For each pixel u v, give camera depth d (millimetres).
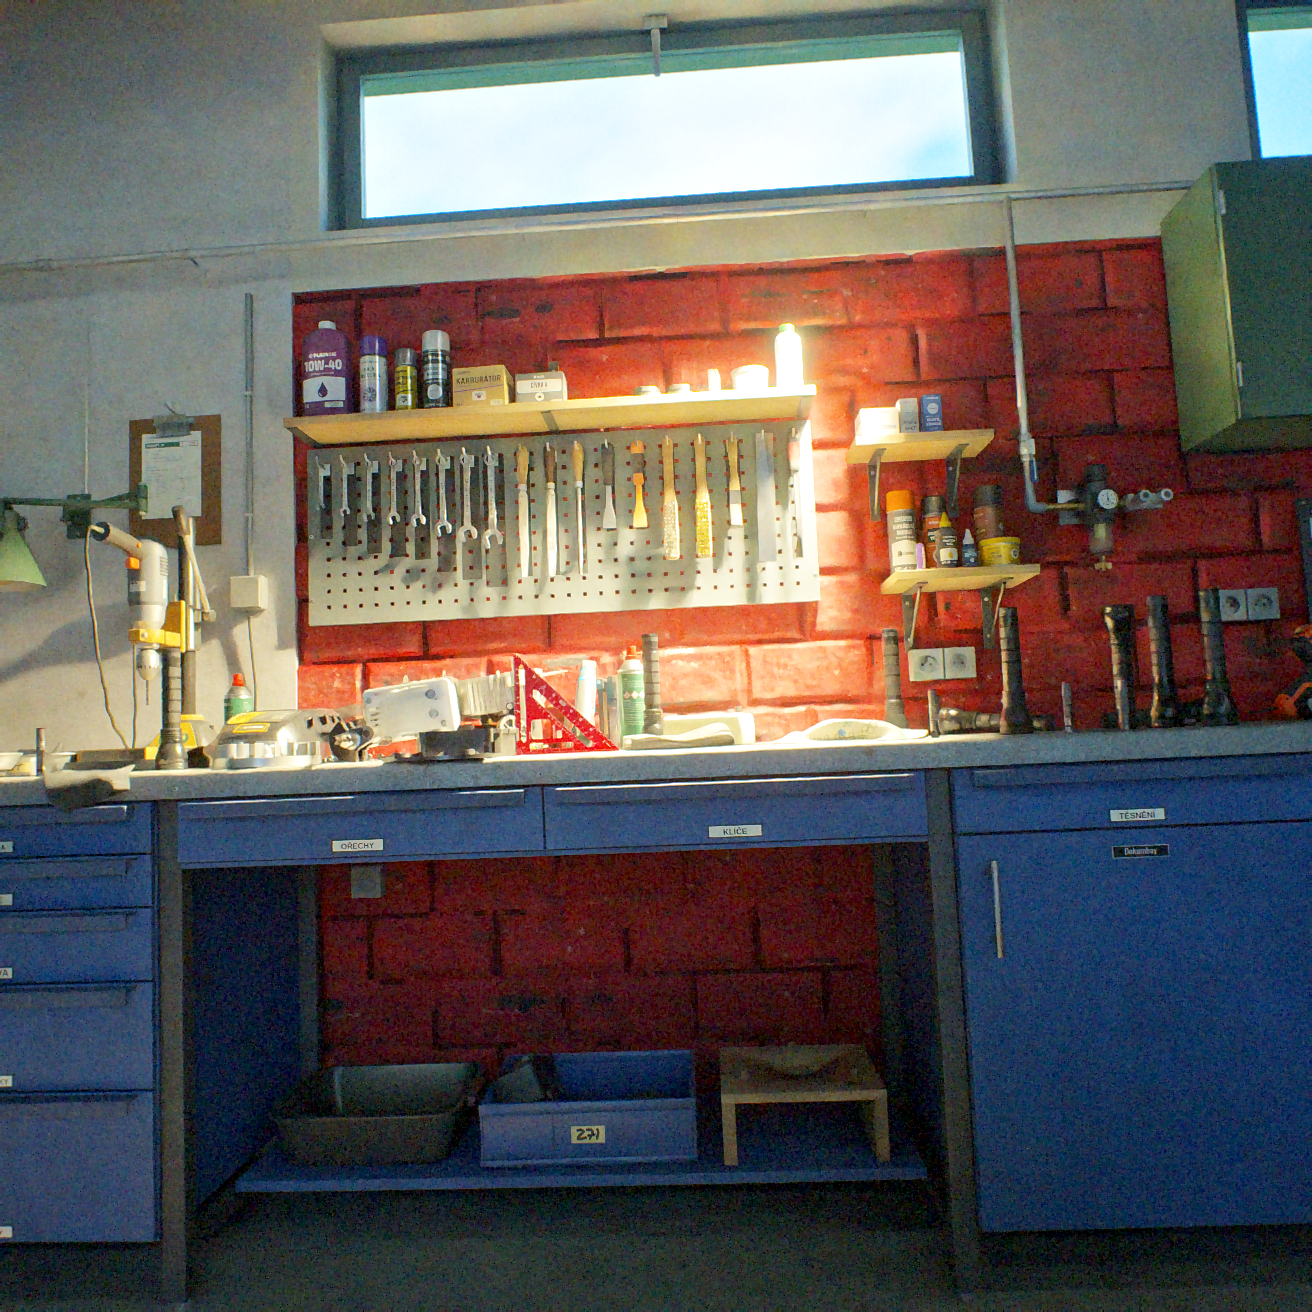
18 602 2464
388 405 2464
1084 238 2393
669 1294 1673
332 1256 1846
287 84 2538
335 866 2375
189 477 2456
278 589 2431
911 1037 2117
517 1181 1829
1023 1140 1595
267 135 2530
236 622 2430
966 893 1632
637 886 2331
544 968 2327
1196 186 2202
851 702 2349
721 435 2382
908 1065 2166
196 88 2551
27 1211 1674
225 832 1709
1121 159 2404
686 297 2443
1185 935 1608
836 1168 1807
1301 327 2086
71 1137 1681
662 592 2359
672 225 2452
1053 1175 1589
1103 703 2309
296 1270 1800
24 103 2575
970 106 2526
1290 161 2116
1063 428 2369
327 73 2605
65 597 2459
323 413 2337
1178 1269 1674
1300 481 2333
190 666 2200
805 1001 2291
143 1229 1661
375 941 2356
